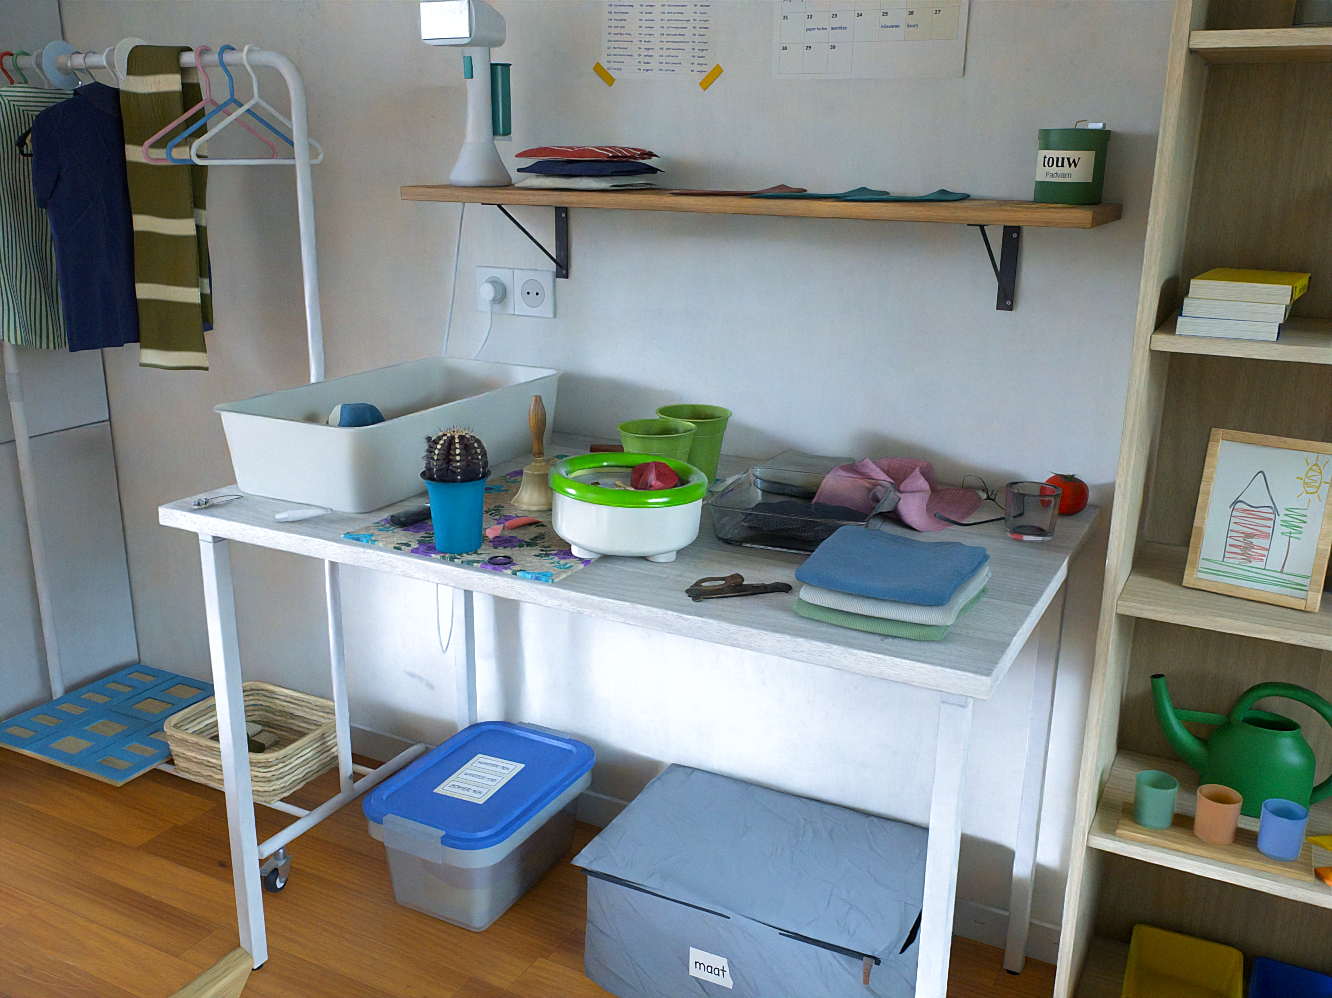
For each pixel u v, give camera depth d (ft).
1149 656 6.007
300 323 8.101
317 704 8.165
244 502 5.811
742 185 6.418
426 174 7.333
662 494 4.876
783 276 6.438
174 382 8.805
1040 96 5.634
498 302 7.277
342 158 7.597
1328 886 5.047
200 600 9.272
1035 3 5.547
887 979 5.743
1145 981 6.131
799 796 6.991
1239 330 4.685
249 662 9.188
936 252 6.034
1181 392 5.636
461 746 7.570
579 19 6.615
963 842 6.777
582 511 4.926
